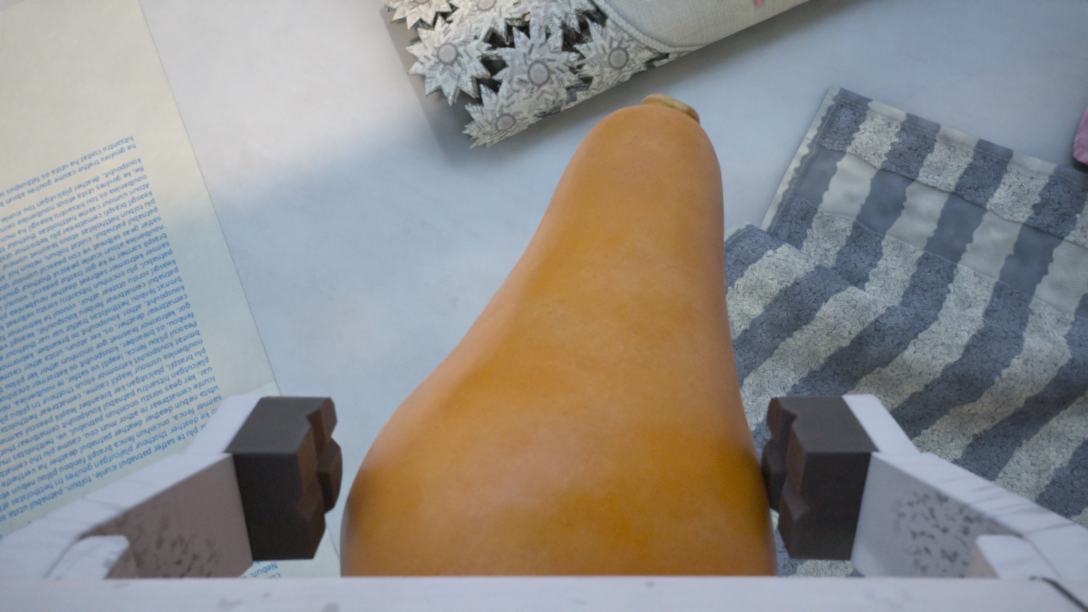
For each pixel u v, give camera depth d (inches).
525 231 14.45
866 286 13.47
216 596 2.54
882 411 4.23
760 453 12.85
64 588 2.59
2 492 14.28
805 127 14.37
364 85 15.41
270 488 3.98
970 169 13.74
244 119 15.50
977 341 12.06
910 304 13.25
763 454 4.67
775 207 13.90
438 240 14.57
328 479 4.47
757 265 12.88
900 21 14.65
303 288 14.61
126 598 2.54
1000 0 14.55
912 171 13.84
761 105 14.55
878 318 12.11
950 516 3.54
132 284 14.94
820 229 13.74
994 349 12.01
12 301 15.09
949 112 14.18
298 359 14.32
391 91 15.33
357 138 15.18
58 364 14.72
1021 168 13.59
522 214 14.52
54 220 15.38
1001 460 12.42
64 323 14.89
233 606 2.49
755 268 12.89
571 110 14.89
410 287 14.42
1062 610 2.47
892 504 3.82
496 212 14.58
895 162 13.90
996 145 13.76
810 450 3.90
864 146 14.01
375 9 15.76
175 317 14.71
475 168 14.81
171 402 14.35
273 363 14.35
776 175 14.23
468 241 14.51
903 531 3.79
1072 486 12.28
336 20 15.79
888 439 3.98
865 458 3.90
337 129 15.26
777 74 14.65
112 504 3.45
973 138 13.85
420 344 14.16
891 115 14.09
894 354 12.12
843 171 13.89
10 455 14.42
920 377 12.13
